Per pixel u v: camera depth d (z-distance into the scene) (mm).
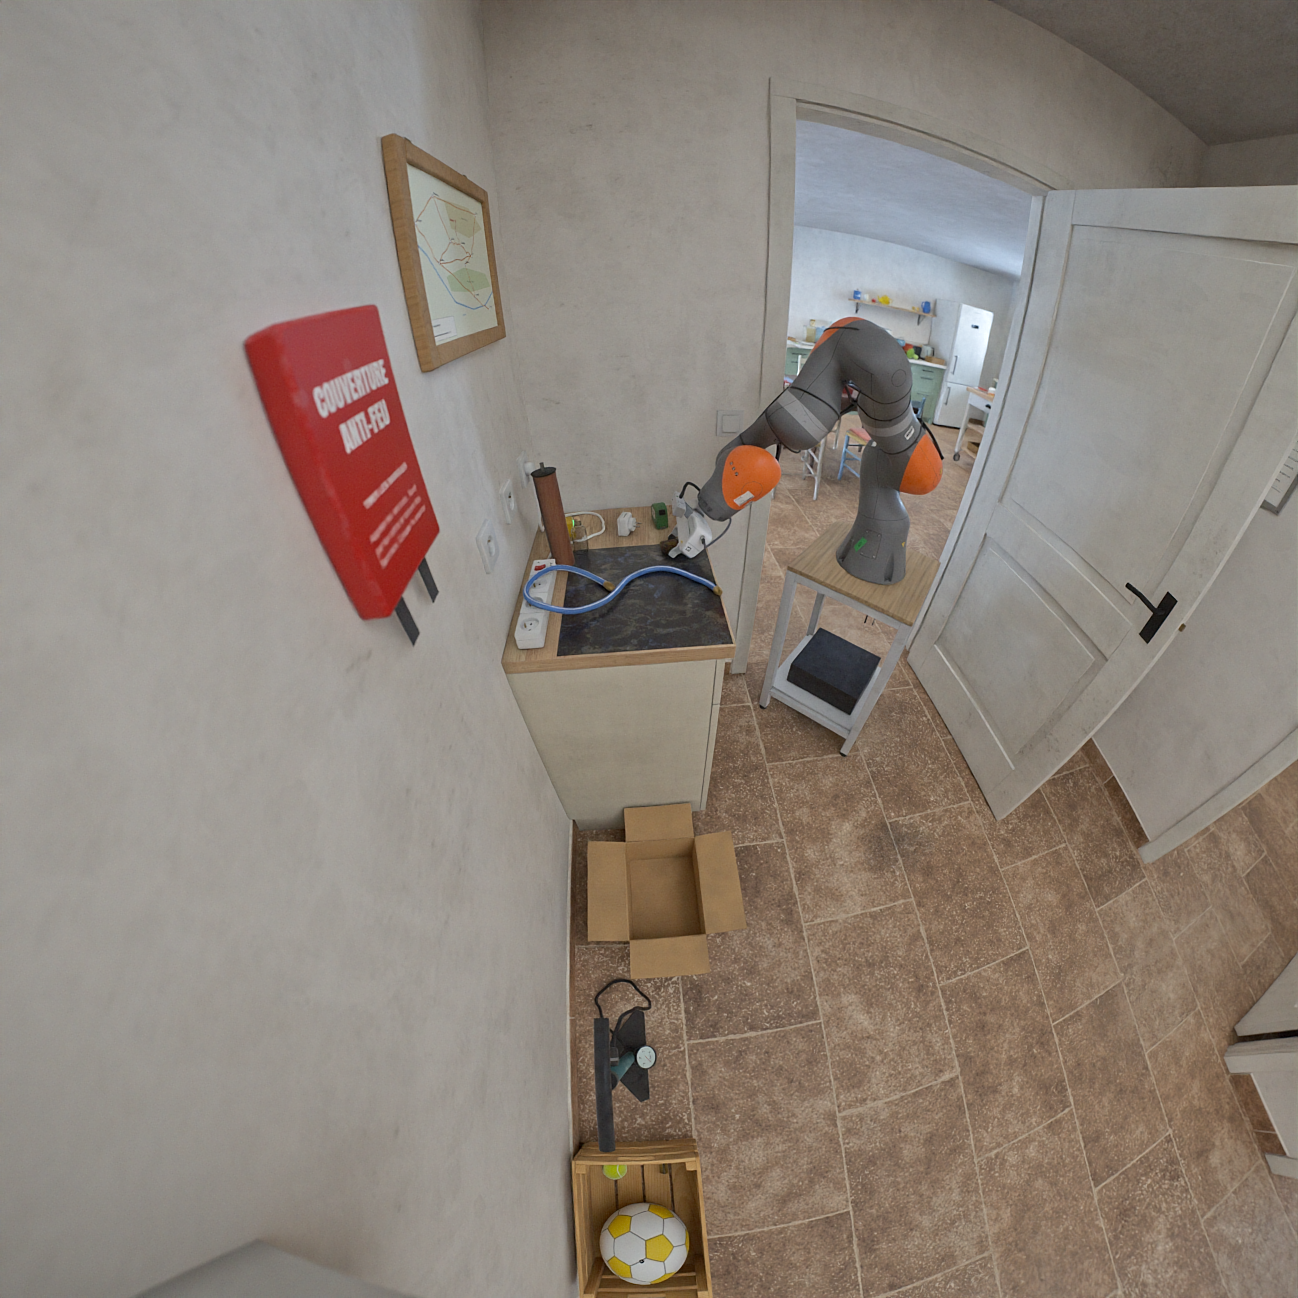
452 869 538
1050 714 1108
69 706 100
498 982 605
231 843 201
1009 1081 702
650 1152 668
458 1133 336
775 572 2522
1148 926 884
